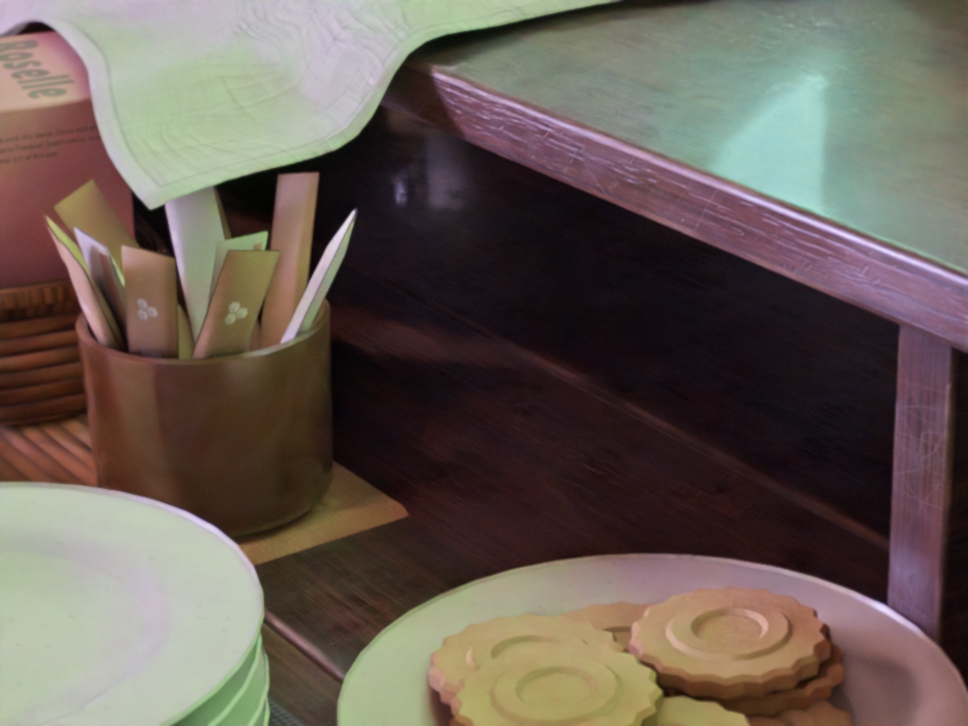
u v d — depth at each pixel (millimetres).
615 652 650
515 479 830
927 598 683
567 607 709
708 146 725
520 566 771
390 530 797
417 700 661
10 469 839
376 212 1090
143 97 829
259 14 887
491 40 842
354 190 1119
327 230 1069
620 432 863
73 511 637
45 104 838
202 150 810
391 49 822
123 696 549
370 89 816
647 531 791
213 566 605
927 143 722
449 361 928
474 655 665
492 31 853
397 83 833
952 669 667
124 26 919
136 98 828
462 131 806
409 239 1056
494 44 837
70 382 866
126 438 771
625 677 638
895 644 682
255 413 764
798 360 920
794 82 785
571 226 1066
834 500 809
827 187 687
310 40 854
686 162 712
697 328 952
